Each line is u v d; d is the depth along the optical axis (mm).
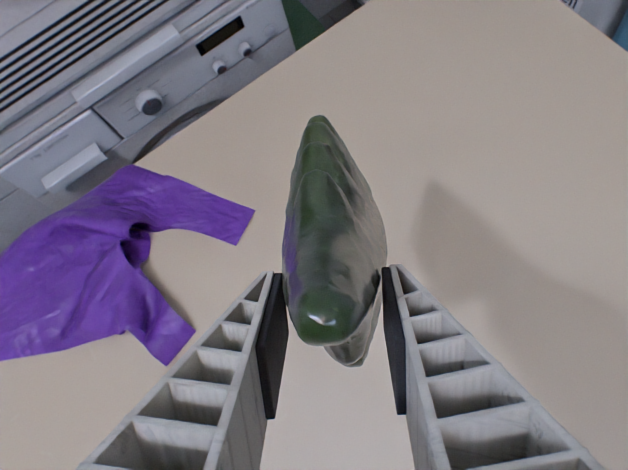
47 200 960
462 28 724
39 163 876
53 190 909
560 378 547
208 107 1036
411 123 685
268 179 693
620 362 542
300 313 75
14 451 623
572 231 598
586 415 530
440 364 90
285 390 592
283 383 595
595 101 650
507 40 704
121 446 73
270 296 113
